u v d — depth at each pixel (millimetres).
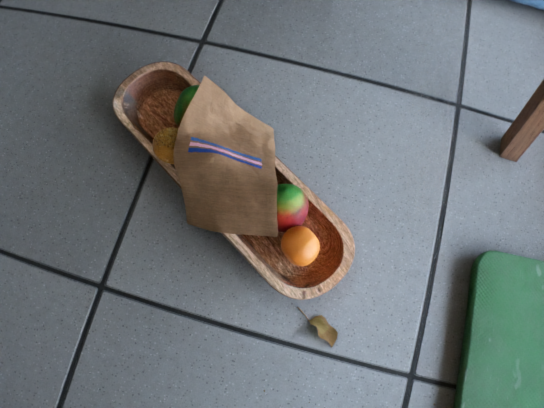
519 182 927
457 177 929
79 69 1012
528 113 830
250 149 869
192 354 810
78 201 905
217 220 830
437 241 883
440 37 1051
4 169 928
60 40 1042
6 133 957
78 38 1043
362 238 884
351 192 916
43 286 846
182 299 842
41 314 828
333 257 832
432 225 894
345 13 1070
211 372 799
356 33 1050
